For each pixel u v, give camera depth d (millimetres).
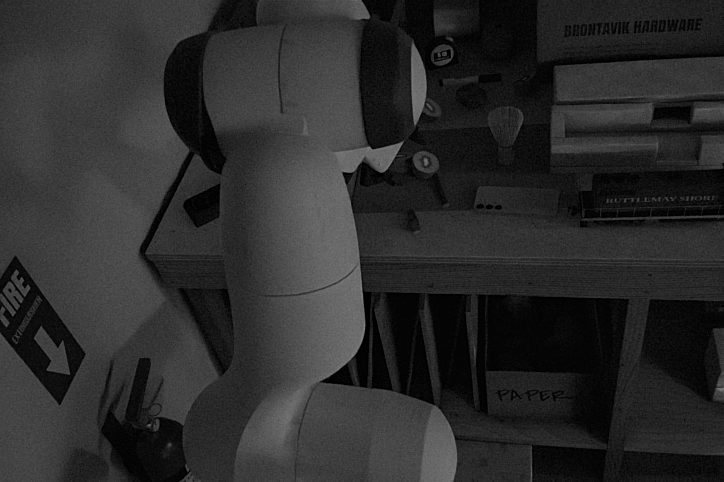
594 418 1761
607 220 1246
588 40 1494
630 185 1196
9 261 1070
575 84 1446
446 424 647
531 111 1521
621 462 1878
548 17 1472
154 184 1480
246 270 549
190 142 597
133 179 1403
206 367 1719
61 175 1189
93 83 1276
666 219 1220
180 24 1594
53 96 1169
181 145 1594
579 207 1289
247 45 578
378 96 561
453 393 1883
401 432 618
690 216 1202
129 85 1391
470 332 1612
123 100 1370
